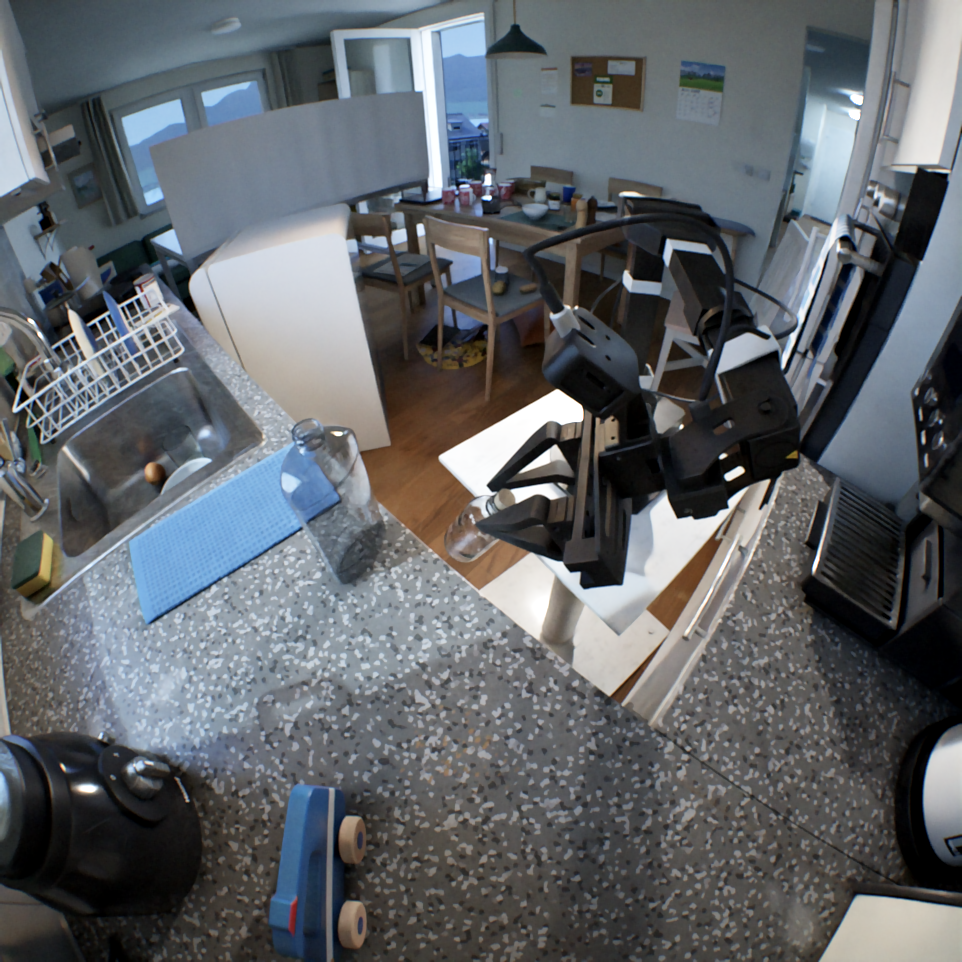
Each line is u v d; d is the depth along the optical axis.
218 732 0.312
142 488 0.791
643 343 0.538
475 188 2.354
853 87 2.559
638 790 0.272
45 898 0.090
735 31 1.395
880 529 0.363
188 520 0.491
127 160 2.741
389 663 0.370
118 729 0.297
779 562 0.408
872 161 0.658
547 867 0.234
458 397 2.126
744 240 2.223
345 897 0.217
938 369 0.243
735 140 1.865
